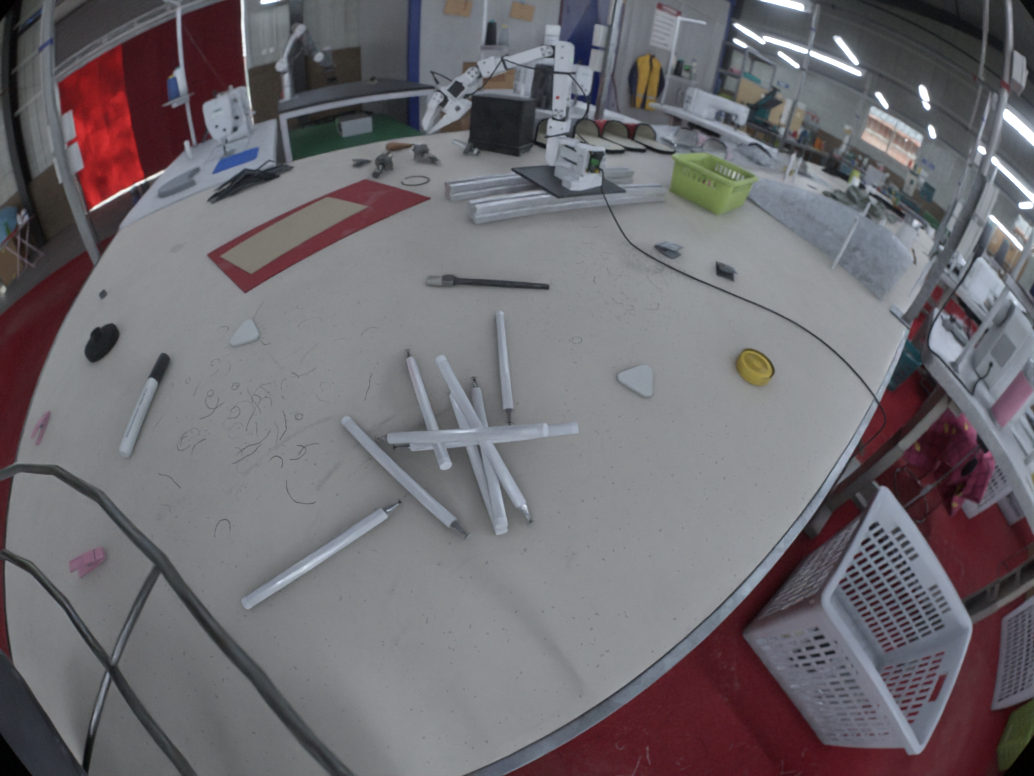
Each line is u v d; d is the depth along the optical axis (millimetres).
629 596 234
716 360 405
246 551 223
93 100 1981
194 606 83
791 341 450
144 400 280
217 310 398
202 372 330
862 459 1240
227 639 80
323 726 152
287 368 345
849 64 1807
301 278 449
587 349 397
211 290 426
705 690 710
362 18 3728
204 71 3052
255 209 608
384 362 362
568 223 599
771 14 5290
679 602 230
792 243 716
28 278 1861
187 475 252
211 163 955
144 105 2745
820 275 626
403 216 578
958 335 627
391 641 201
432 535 255
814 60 5198
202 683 145
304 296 424
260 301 414
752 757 541
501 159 824
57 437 230
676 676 745
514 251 520
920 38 2319
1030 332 327
